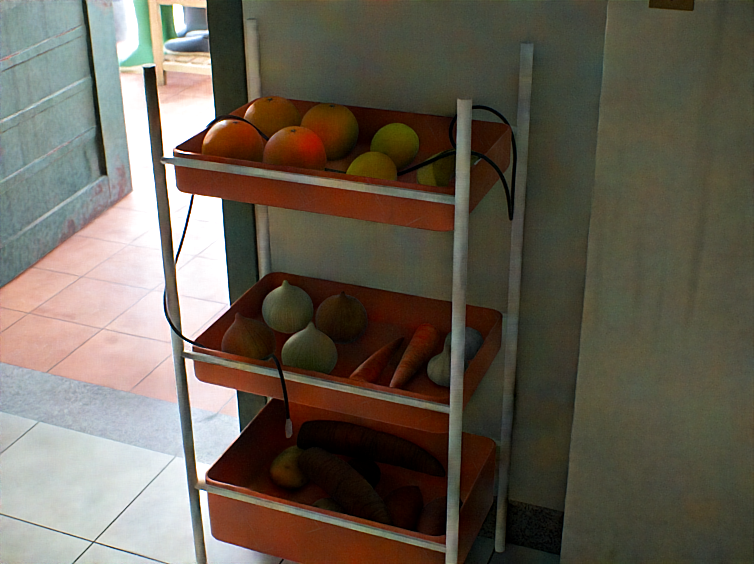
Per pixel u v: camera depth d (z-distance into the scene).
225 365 1.376
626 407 1.200
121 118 2.920
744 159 1.037
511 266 1.446
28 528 1.718
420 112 1.439
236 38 1.488
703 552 1.247
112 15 2.806
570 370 1.520
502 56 1.363
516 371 1.554
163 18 4.162
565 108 1.361
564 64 1.337
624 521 1.267
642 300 1.138
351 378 1.371
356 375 1.370
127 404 2.050
